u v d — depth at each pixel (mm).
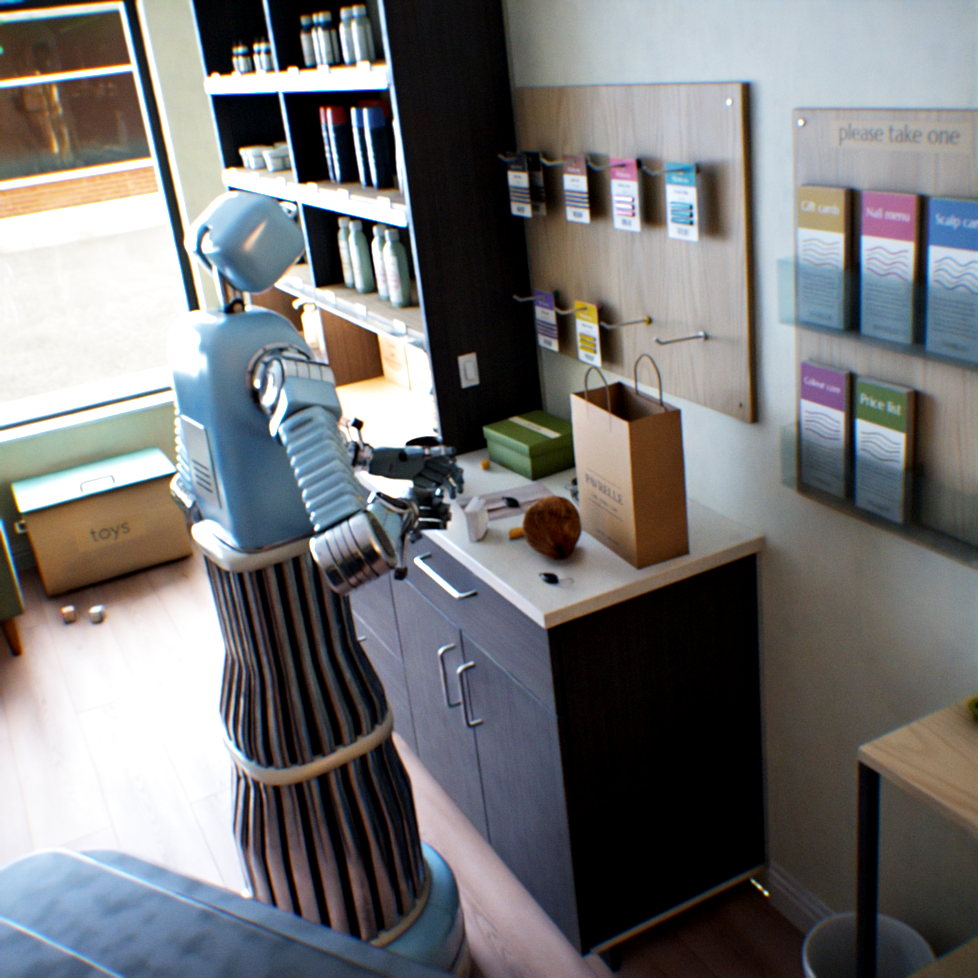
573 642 2011
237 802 2116
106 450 4629
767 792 2361
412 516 1872
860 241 1697
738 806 2333
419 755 2924
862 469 1791
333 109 2954
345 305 3061
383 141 2762
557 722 2051
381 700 2062
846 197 1682
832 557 1973
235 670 2014
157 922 888
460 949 2249
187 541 4470
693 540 2147
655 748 2178
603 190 2282
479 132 2510
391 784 2113
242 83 3368
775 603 2159
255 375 1738
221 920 878
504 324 2676
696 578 2100
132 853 1057
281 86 3053
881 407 1717
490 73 2483
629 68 2122
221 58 3719
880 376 1735
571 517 2113
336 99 3137
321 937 899
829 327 1806
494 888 2587
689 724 2201
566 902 2252
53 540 4232
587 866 2186
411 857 2169
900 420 1689
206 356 1750
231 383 1745
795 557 2066
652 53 2048
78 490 4268
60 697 3618
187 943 860
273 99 3831
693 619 2126
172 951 855
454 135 2486
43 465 4533
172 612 4085
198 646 3825
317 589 1968
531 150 2497
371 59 2702
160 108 4401
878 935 1988
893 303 1650
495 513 2371
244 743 1999
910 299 1620
